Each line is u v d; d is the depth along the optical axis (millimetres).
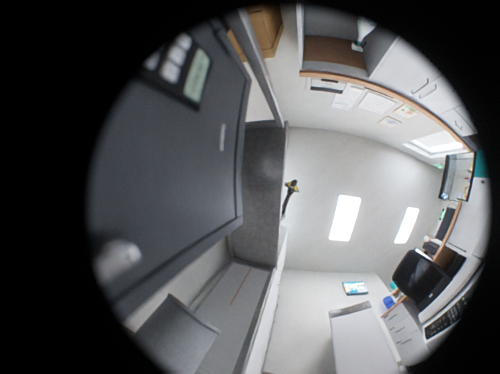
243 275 749
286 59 465
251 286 662
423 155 1254
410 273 585
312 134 1855
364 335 624
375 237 2275
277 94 957
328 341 1034
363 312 891
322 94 875
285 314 1583
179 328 107
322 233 2447
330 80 414
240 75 125
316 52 293
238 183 237
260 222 686
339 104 973
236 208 244
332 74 346
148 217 60
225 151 170
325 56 298
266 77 175
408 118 680
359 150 1790
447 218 380
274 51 260
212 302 463
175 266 87
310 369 626
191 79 51
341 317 981
